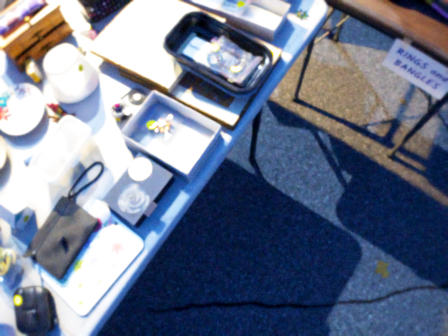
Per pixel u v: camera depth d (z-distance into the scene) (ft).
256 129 4.194
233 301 4.540
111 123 2.727
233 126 2.596
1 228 2.470
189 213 4.959
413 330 4.273
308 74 5.659
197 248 4.793
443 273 4.507
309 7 3.073
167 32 2.575
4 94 2.781
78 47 2.935
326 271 4.620
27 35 2.724
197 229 4.880
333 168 5.103
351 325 4.359
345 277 4.579
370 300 4.455
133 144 2.537
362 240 4.736
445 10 3.067
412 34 2.954
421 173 5.025
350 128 5.310
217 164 2.653
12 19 2.628
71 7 3.204
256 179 5.090
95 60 2.948
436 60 2.967
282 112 5.435
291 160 5.167
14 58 2.792
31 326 2.111
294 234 4.807
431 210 4.826
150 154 2.500
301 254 4.712
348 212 4.877
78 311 2.239
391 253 4.653
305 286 4.567
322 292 4.529
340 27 5.540
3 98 2.775
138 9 2.922
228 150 2.710
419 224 4.767
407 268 4.568
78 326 2.223
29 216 2.468
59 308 2.266
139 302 4.569
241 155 5.220
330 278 4.586
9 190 2.572
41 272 2.333
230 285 4.612
